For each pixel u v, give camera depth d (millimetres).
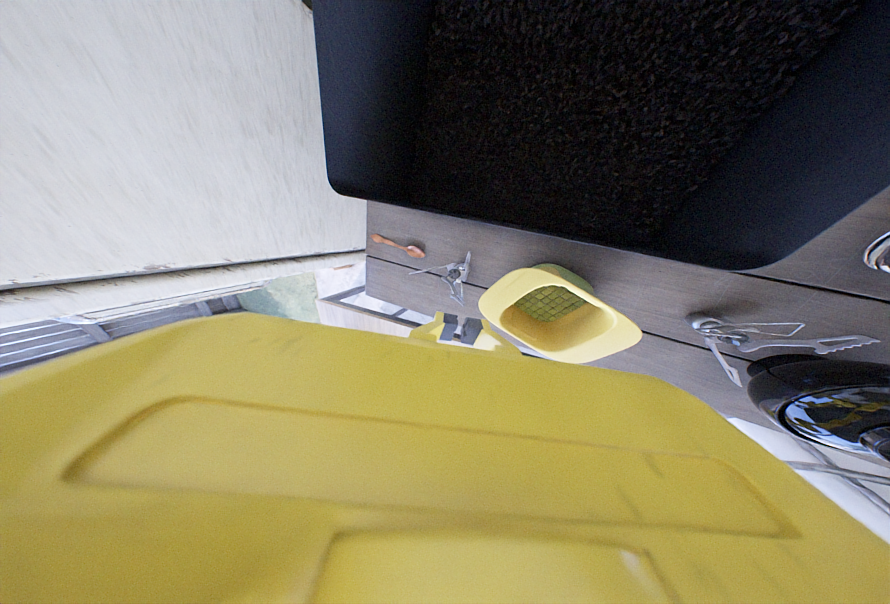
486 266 295
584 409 61
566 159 183
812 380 178
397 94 172
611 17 138
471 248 289
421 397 53
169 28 227
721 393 269
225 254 363
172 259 310
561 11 144
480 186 212
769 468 54
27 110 188
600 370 84
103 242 252
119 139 231
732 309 220
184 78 249
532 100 167
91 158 223
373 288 403
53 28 182
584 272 253
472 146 201
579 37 146
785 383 189
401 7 143
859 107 93
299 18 310
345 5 118
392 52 153
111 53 207
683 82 142
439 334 115
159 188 270
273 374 50
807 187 97
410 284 363
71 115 204
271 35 294
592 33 143
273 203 392
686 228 156
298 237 465
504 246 271
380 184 203
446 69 175
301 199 433
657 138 159
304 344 62
